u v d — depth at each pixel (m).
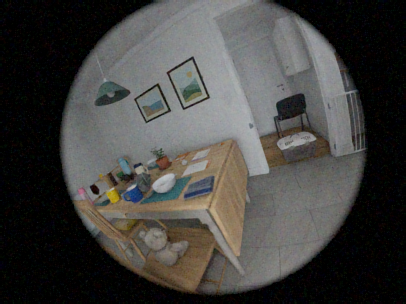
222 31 2.251
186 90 1.716
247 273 0.799
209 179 0.707
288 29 1.570
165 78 1.741
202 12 1.339
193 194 0.620
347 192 1.000
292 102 2.065
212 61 1.520
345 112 1.315
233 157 1.044
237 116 1.674
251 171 1.878
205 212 0.611
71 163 1.859
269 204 1.317
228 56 1.442
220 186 0.680
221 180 0.729
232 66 1.473
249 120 1.635
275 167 1.863
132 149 2.378
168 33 1.517
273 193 1.434
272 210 1.234
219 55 1.476
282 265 0.754
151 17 1.267
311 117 2.343
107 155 2.511
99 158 2.350
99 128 2.451
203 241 0.711
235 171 0.984
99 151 2.383
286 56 1.893
